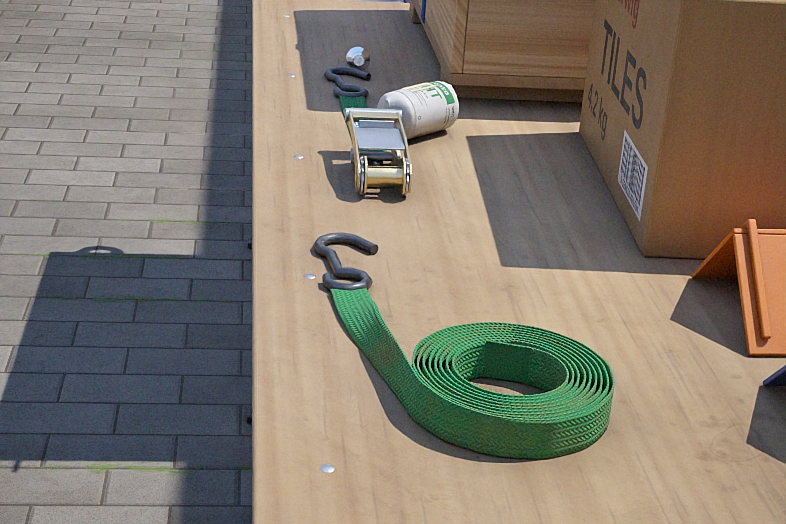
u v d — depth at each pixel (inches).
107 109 146.22
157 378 93.84
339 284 37.31
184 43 172.14
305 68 57.33
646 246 41.01
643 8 42.44
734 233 36.73
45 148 133.96
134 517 78.87
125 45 169.51
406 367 31.94
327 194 44.23
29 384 91.94
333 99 53.63
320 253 39.54
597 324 36.77
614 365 34.67
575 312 37.36
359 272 38.13
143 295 105.52
